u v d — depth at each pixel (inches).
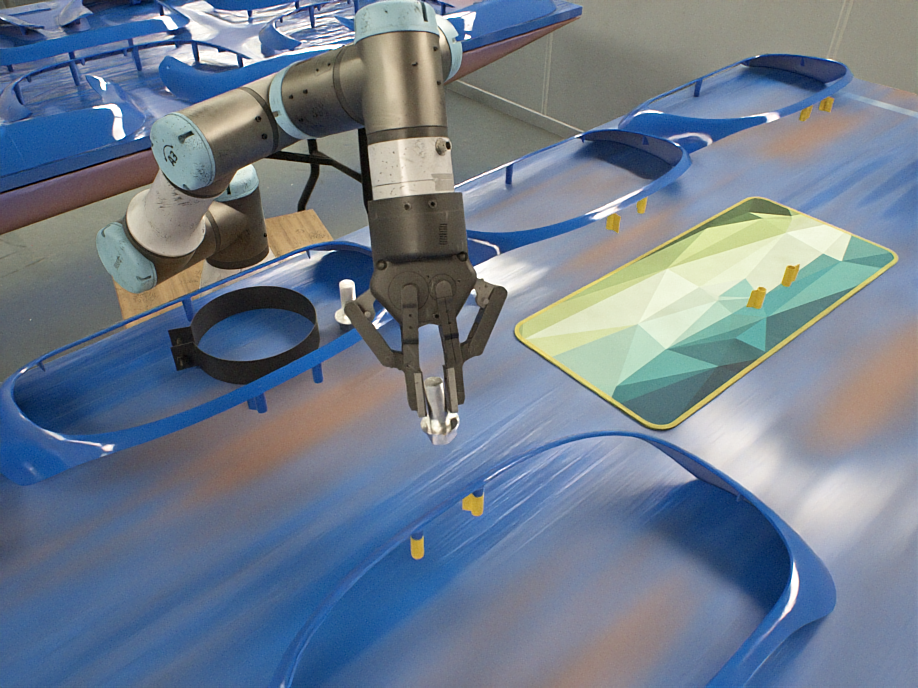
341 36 62.68
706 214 40.90
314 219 52.97
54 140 45.09
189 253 37.54
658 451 27.77
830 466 27.30
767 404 29.71
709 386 30.33
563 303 34.52
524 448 27.83
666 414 29.11
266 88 32.43
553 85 116.39
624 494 26.23
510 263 37.16
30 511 25.54
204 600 23.03
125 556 24.21
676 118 46.26
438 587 23.40
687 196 42.41
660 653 21.84
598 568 23.97
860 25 82.12
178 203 33.62
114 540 24.67
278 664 19.45
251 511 25.57
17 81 50.46
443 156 23.07
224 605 22.90
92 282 87.85
